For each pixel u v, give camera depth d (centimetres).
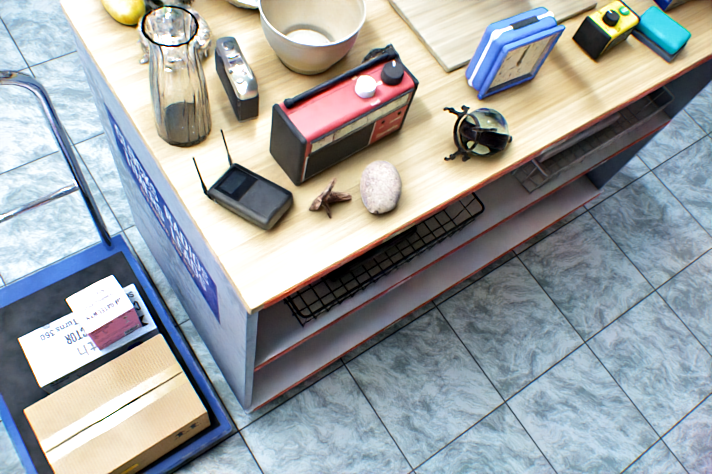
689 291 204.2
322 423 166.8
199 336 171.4
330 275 126.1
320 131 82.3
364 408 170.3
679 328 197.6
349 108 84.5
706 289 205.7
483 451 170.6
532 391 180.4
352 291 116.9
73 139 191.1
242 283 83.7
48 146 188.7
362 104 85.2
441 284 174.8
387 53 88.3
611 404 182.7
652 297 200.9
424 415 172.2
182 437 137.5
